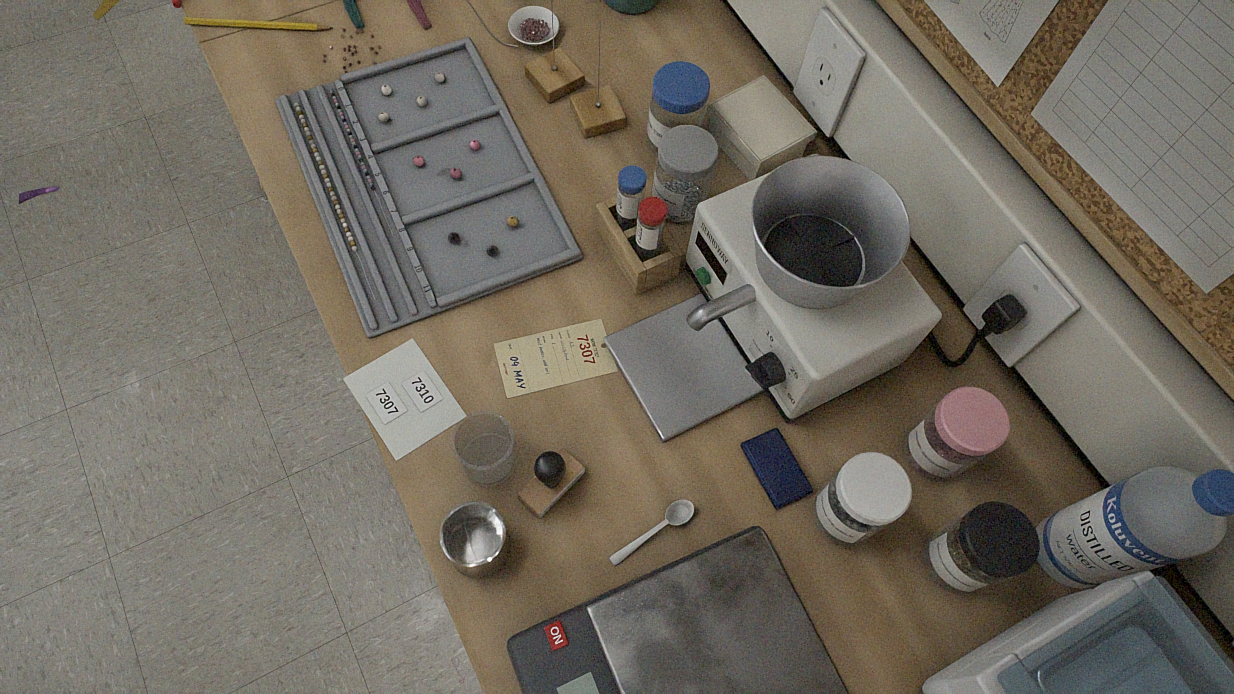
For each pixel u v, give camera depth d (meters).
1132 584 0.615
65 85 1.873
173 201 1.761
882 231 0.721
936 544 0.720
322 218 0.864
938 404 0.728
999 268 0.738
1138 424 0.682
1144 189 0.622
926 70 0.775
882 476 0.684
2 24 1.936
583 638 0.679
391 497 1.517
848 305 0.727
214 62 0.950
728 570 0.696
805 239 0.742
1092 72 0.621
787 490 0.760
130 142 1.818
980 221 0.745
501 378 0.804
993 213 0.726
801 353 0.705
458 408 0.788
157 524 1.479
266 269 1.704
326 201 0.865
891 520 0.670
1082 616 0.605
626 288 0.852
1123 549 0.645
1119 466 0.721
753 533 0.711
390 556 1.473
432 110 0.930
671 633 0.673
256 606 1.428
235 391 1.590
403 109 0.928
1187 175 0.589
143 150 1.811
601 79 0.968
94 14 1.962
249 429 1.559
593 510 0.753
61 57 1.906
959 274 0.801
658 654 0.666
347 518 1.498
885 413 0.807
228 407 1.576
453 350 0.814
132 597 1.427
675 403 0.792
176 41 1.943
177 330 1.637
